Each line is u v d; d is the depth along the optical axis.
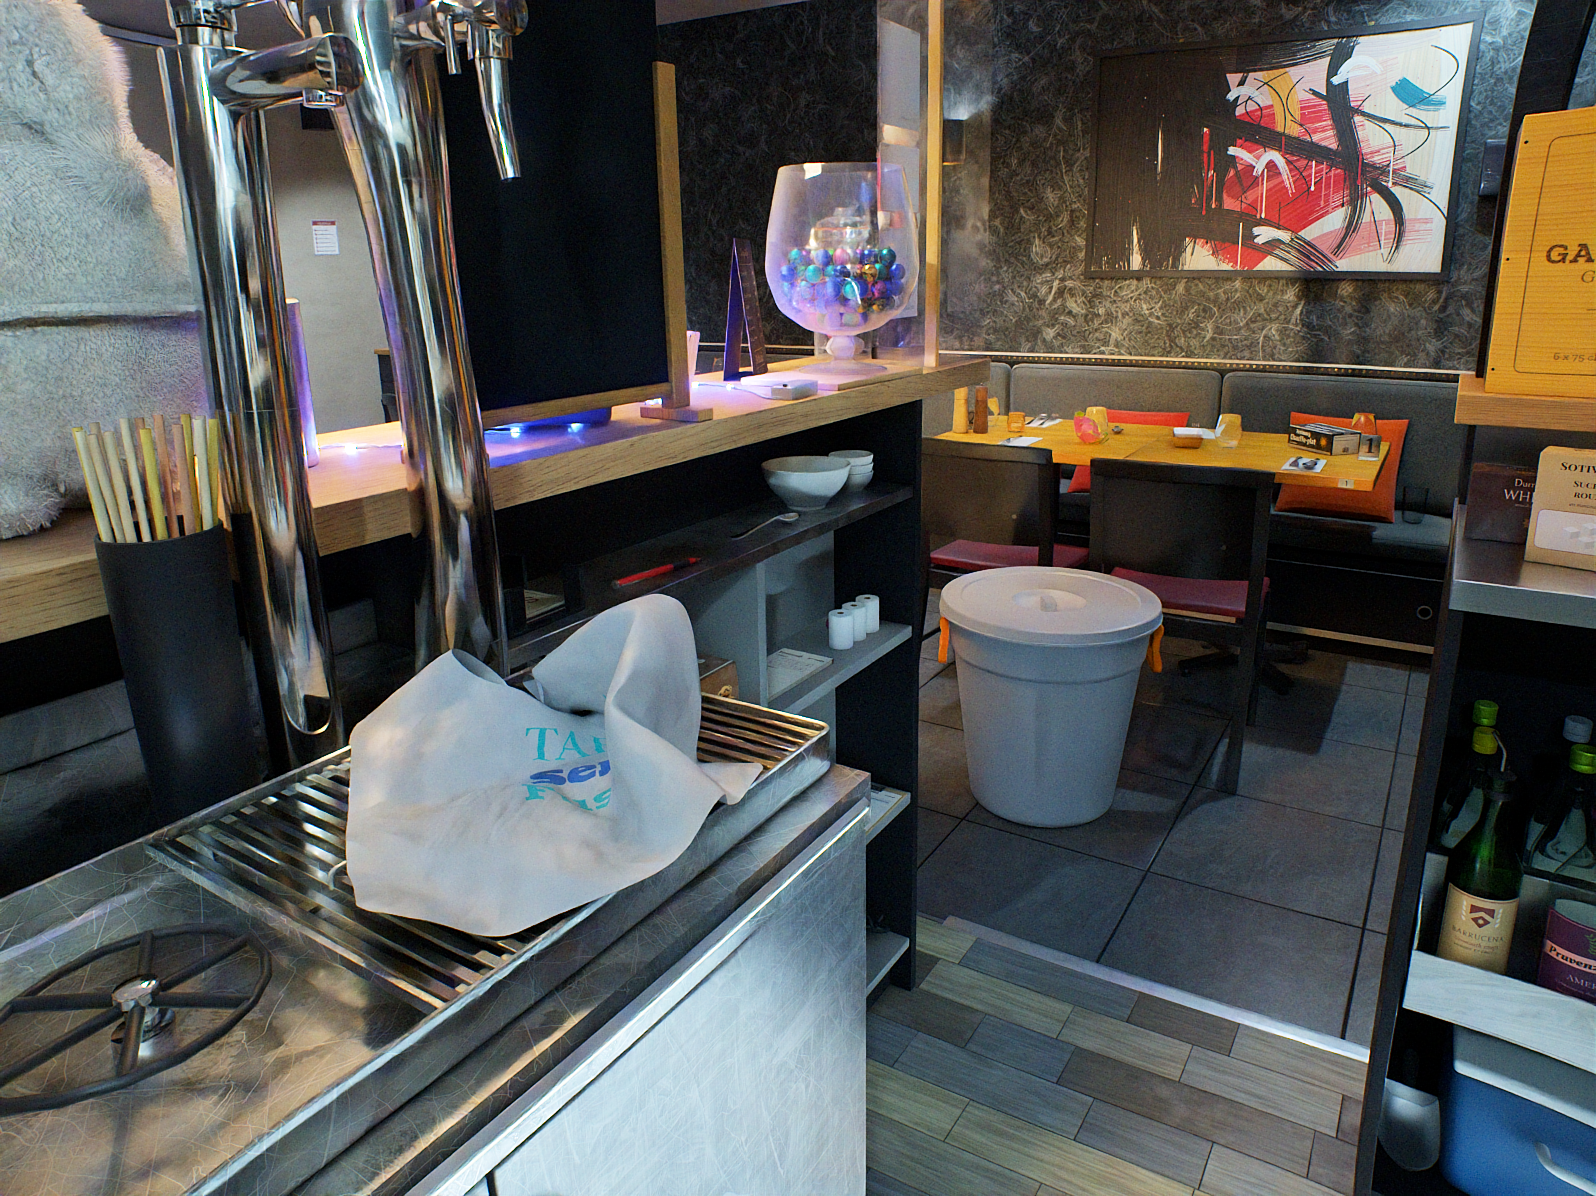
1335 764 2.879
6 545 0.720
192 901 0.617
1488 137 3.484
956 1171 1.607
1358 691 3.357
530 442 1.100
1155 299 4.197
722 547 1.391
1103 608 2.538
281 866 0.655
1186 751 2.977
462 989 0.506
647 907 0.603
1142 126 4.040
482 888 0.573
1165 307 4.184
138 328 0.710
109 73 0.698
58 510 0.826
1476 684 1.568
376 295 6.175
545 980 0.537
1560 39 1.343
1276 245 3.888
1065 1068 1.814
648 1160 0.595
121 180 0.686
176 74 0.629
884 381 1.605
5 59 0.662
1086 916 2.241
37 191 0.661
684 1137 0.624
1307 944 2.123
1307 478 2.988
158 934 0.538
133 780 0.775
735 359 1.728
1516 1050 1.404
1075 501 4.013
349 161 0.770
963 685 2.613
